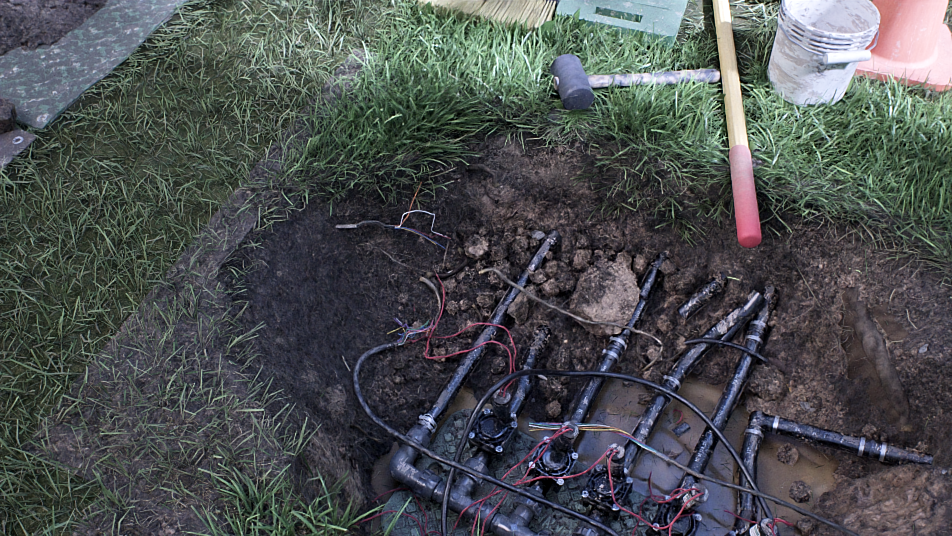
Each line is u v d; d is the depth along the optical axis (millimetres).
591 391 1604
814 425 1581
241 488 1181
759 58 1888
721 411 1574
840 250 1583
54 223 1505
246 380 1339
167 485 1209
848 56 1635
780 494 1522
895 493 1400
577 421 1561
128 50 1900
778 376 1614
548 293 1720
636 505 1497
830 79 1709
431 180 1683
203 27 1914
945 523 1298
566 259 1769
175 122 1736
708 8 2017
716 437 1544
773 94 1798
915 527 1329
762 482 1538
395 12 1955
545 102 1779
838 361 1584
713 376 1670
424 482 1476
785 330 1646
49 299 1437
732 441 1593
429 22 1976
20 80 1828
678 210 1714
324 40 1930
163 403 1298
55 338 1383
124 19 1983
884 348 1494
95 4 2007
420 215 1734
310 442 1338
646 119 1652
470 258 1791
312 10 2011
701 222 1699
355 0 1974
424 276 1763
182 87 1818
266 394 1313
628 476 1498
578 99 1732
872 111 1714
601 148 1709
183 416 1278
